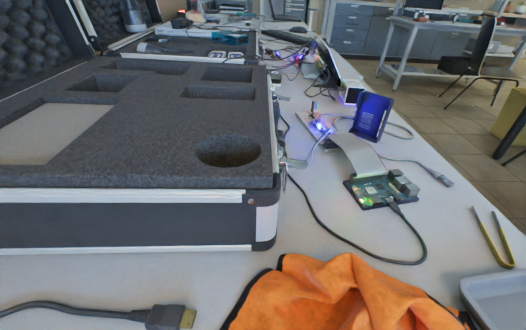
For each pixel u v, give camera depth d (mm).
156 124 287
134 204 224
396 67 3303
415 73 3171
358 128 539
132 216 232
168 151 245
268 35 1433
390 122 586
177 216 237
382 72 3796
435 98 2996
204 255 277
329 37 4117
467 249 309
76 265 257
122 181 215
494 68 2697
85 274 251
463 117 2575
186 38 774
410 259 292
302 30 1599
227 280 256
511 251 303
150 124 286
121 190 215
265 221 248
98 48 556
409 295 203
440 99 2979
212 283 252
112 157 231
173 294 241
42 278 244
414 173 433
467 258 298
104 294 236
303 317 230
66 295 233
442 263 290
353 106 662
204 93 408
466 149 2029
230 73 509
